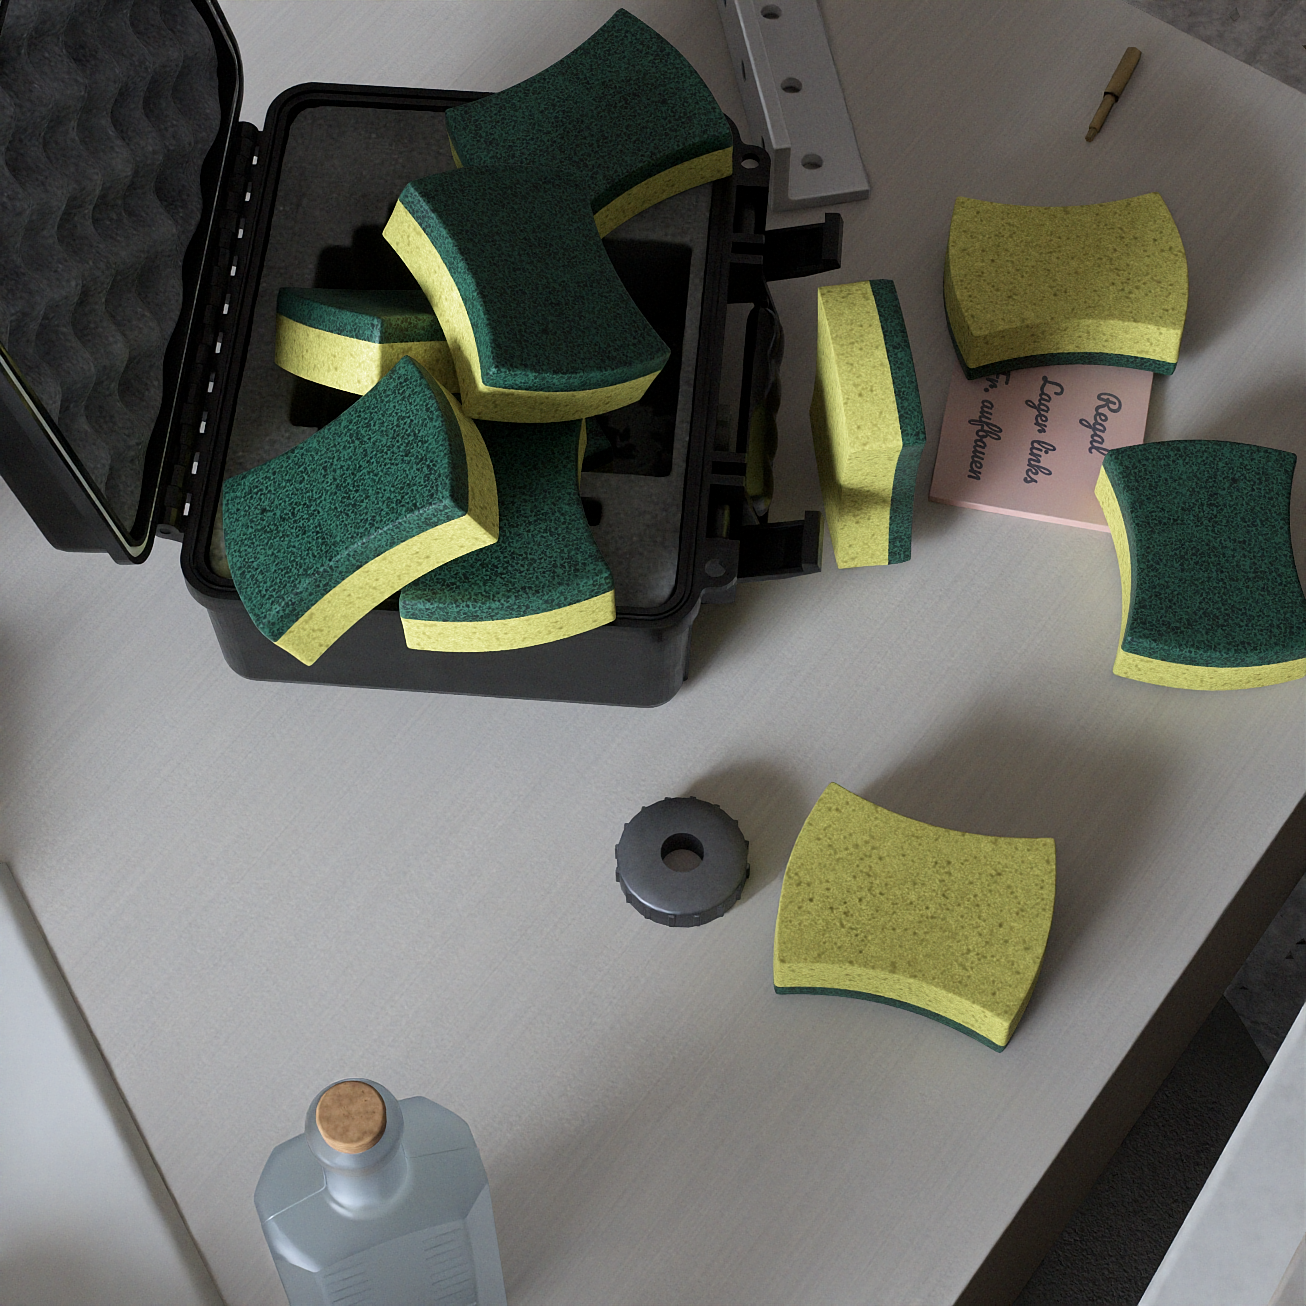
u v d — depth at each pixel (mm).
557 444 972
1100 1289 1115
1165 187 1146
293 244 1050
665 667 1001
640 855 988
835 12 1193
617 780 1017
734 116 1166
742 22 1138
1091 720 1027
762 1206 939
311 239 1051
